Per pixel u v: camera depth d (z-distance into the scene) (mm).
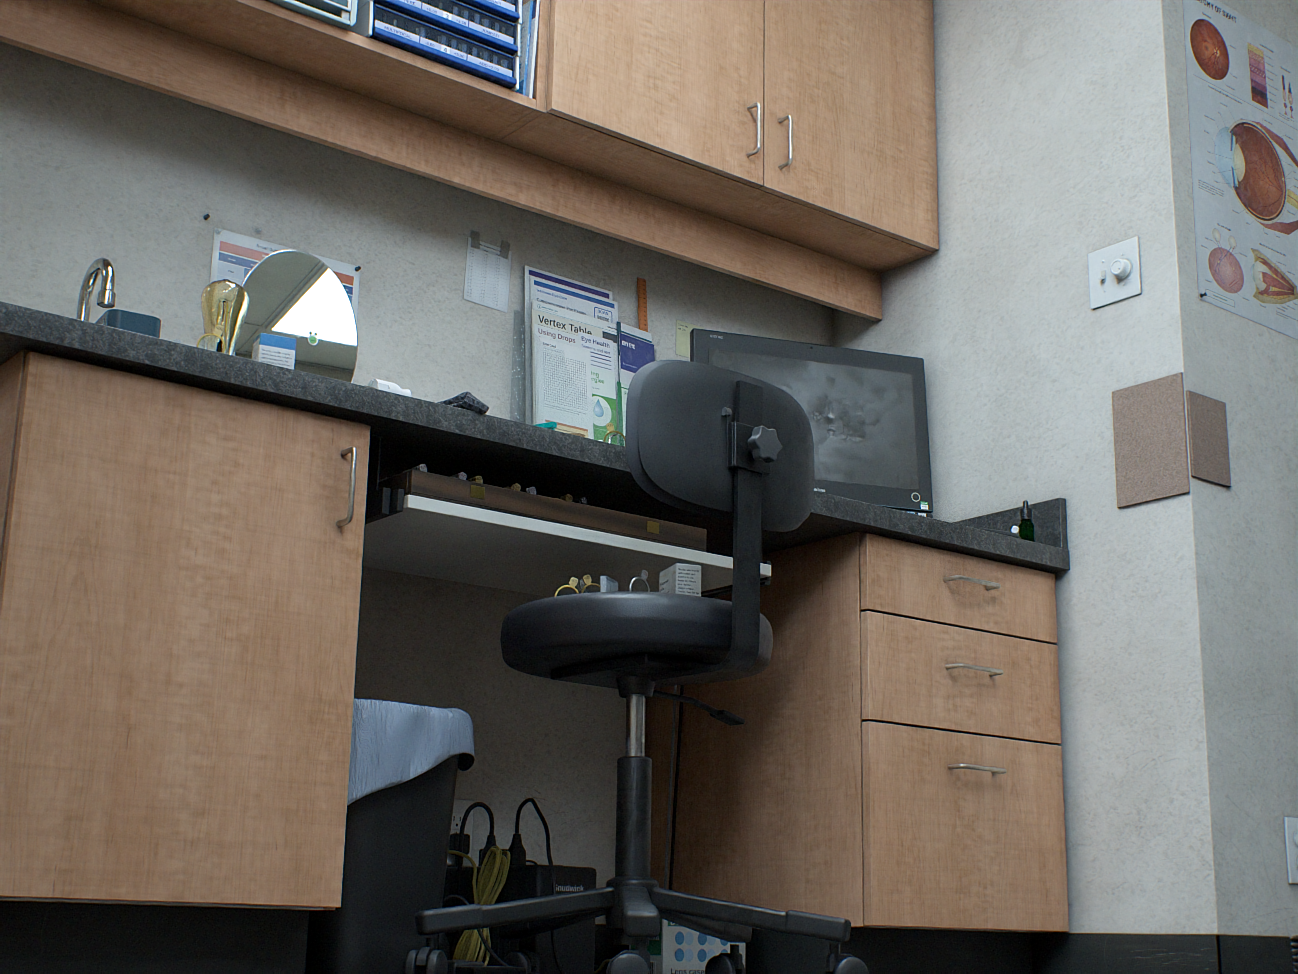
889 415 3569
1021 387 3459
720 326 3721
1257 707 3104
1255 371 3307
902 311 3765
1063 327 3400
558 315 3417
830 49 3606
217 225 3024
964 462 3546
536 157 3291
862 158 3604
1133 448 3210
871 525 2974
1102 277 3326
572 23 3177
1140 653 3127
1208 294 3255
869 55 3680
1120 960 3045
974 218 3642
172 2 2781
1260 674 3129
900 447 3553
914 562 3059
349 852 2422
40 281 2808
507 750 3189
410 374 3212
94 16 2782
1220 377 3229
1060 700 3250
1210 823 2956
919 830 2942
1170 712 3056
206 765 2186
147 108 2983
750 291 3796
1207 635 3051
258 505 2297
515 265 3411
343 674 2328
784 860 3019
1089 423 3308
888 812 2905
